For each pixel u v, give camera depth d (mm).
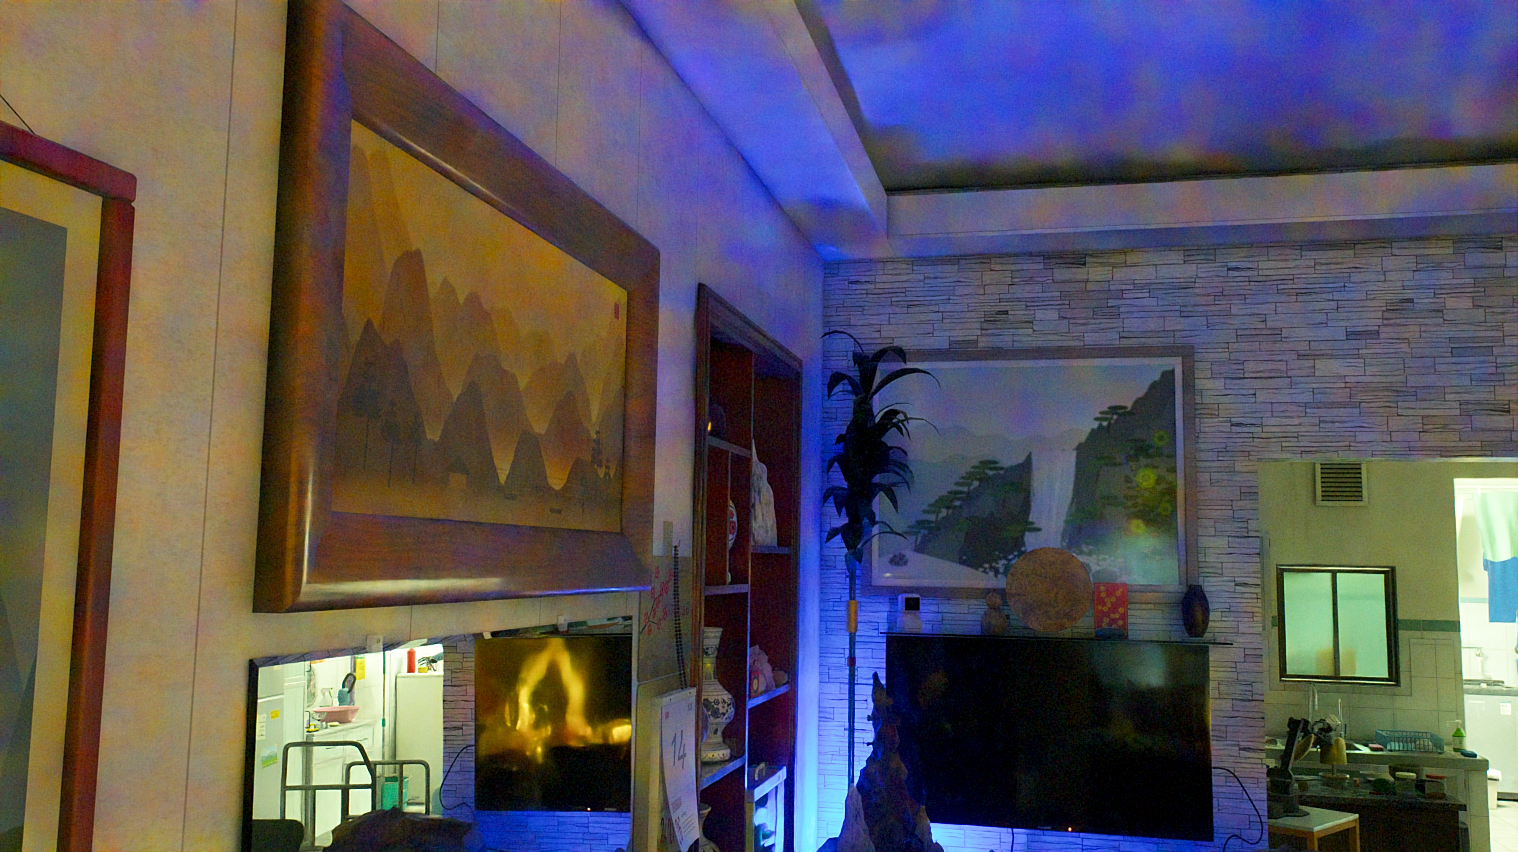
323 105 1327
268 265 1300
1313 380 3921
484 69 1791
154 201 1139
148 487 1128
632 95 2408
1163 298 4050
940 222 3990
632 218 2401
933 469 4144
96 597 1040
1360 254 3929
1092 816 3847
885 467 3925
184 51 1181
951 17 2924
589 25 2192
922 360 4172
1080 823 3853
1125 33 2997
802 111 2890
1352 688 8009
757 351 3358
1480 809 7280
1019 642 3951
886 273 4266
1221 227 3817
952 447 4137
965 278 4203
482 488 1752
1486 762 7261
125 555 1100
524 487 1888
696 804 2657
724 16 2393
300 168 1311
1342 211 3720
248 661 1264
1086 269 4115
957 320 4194
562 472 2031
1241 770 3848
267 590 1267
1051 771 3888
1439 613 7945
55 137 1029
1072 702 3896
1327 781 6354
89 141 1065
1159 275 4061
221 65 1232
